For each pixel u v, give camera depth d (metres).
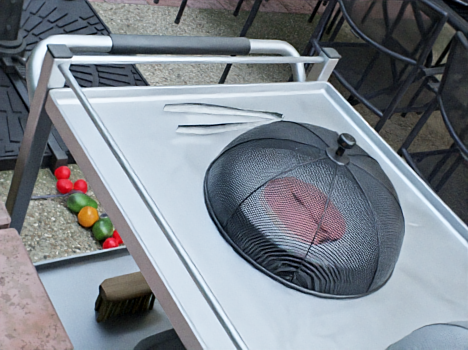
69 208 2.048
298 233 0.874
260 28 3.488
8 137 2.112
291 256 0.857
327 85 1.204
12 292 0.825
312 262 0.800
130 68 2.654
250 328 0.745
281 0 3.854
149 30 3.044
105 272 1.195
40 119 0.922
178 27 3.166
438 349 0.717
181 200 0.856
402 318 0.851
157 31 3.064
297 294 0.811
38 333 0.798
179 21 3.173
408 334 0.788
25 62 2.257
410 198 1.062
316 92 1.200
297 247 0.797
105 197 0.800
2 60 2.319
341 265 0.845
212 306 0.673
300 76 1.234
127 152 0.885
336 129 1.133
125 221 0.770
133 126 0.931
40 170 2.141
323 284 0.813
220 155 0.895
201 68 2.973
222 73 3.010
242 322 0.747
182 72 2.889
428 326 0.782
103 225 1.993
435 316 0.877
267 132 0.884
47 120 0.930
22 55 2.382
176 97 1.020
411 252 0.959
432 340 0.735
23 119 2.189
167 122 0.967
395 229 0.858
